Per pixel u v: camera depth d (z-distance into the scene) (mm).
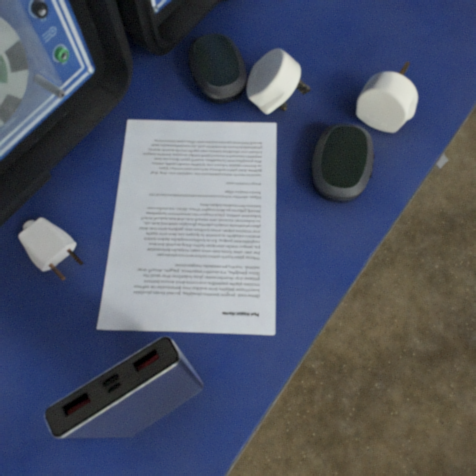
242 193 423
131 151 442
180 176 431
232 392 358
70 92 413
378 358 1101
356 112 443
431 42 485
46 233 396
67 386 362
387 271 1182
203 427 349
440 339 1116
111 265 398
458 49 481
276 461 1022
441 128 446
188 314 381
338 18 500
